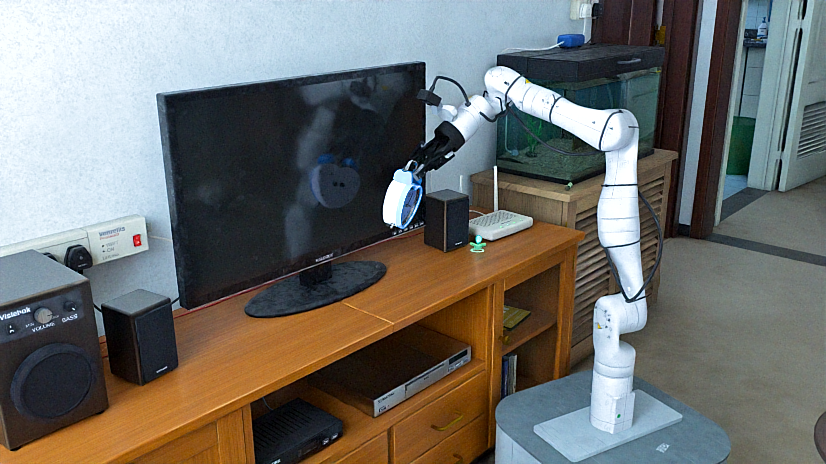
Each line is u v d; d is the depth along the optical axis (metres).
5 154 1.438
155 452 1.253
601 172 2.526
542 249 2.066
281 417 1.652
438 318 2.064
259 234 1.611
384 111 1.819
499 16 2.504
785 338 2.903
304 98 1.625
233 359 1.480
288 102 1.595
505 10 2.522
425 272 1.910
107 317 1.371
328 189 1.734
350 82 1.716
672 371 2.666
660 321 3.053
